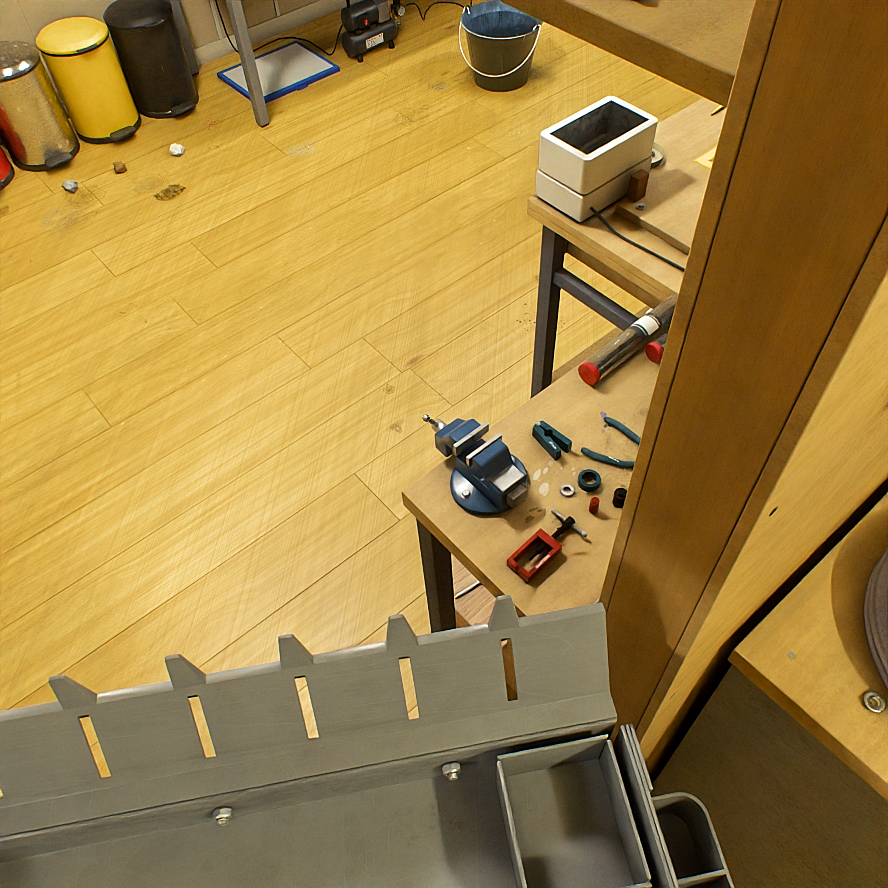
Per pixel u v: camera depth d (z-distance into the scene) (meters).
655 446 0.560
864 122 0.321
